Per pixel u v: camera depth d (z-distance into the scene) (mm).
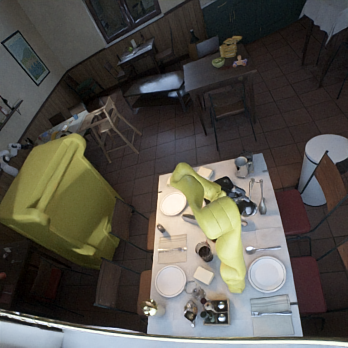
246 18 3283
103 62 4601
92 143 4172
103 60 4559
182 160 2806
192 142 2893
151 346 1114
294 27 3218
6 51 3320
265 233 1161
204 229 544
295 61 2794
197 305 1146
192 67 2507
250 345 907
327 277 1468
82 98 4874
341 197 1022
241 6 3166
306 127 2181
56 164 1661
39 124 3912
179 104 3242
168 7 3582
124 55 4099
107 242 2235
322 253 1562
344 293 1369
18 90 3489
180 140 3022
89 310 2326
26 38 3746
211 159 2593
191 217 1316
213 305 1025
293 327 879
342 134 1943
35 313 2126
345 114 2032
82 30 4006
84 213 1963
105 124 3109
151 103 3625
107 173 3413
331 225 1621
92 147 4086
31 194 1490
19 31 3589
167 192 1641
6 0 3465
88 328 502
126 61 3859
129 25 3951
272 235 1136
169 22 3787
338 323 1307
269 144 2308
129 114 4102
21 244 2243
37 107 3887
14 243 2328
